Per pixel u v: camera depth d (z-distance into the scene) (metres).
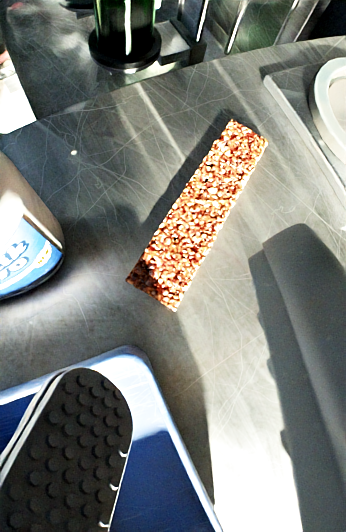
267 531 0.163
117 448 0.065
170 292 0.169
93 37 0.406
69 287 0.173
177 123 0.198
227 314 0.182
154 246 0.171
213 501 0.163
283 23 0.400
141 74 0.524
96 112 0.192
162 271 0.170
